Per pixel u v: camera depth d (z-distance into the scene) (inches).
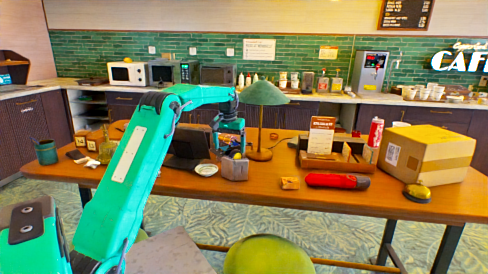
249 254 37.70
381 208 34.34
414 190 35.44
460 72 117.62
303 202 35.70
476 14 110.04
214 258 69.54
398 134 40.54
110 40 135.63
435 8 111.40
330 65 124.43
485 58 113.17
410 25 114.27
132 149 19.90
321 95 111.26
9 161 100.68
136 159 19.44
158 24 129.92
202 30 127.87
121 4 129.29
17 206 7.21
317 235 79.01
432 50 116.35
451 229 40.97
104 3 130.30
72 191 99.13
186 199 95.78
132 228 18.76
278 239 40.85
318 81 114.61
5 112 98.00
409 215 34.46
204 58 131.80
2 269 5.27
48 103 116.59
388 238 62.61
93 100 129.04
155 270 28.66
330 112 131.45
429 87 106.21
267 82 43.71
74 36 137.68
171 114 21.33
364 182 37.51
